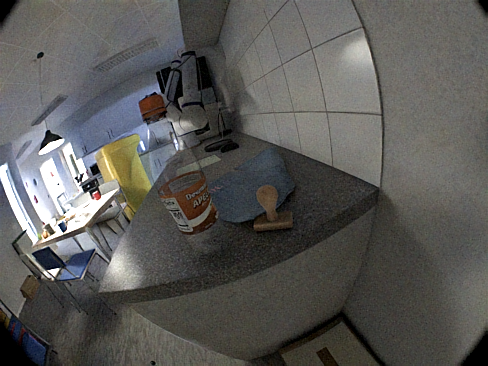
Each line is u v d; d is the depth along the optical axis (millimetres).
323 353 348
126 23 1106
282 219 250
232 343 339
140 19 1179
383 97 192
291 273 257
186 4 436
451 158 104
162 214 401
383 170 243
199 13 542
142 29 1410
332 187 315
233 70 885
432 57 80
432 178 143
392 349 169
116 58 1750
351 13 150
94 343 424
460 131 81
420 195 170
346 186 301
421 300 141
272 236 245
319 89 329
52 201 2792
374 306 301
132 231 351
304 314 367
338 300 417
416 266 175
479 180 59
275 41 390
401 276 213
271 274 242
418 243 176
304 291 300
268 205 235
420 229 173
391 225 245
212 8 529
